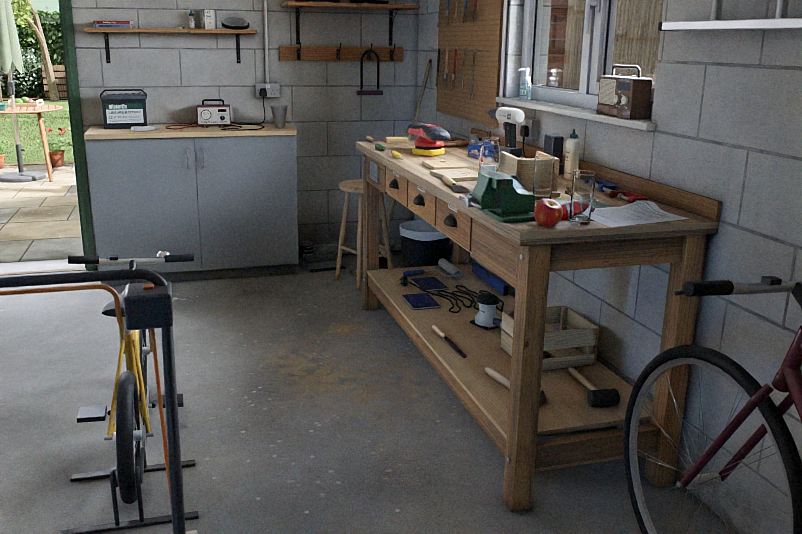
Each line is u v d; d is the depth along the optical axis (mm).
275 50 4670
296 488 2440
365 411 2961
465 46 4037
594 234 2121
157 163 4237
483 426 2537
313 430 2809
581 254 2164
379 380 3236
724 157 2193
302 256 4947
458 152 3560
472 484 2477
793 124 1933
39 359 3388
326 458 2620
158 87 4540
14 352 3459
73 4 4291
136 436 2335
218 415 2910
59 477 2474
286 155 4426
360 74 4798
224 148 4317
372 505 2356
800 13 1885
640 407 2144
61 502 2339
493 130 3804
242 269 4607
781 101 1967
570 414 2473
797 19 1782
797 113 1918
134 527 2221
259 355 3474
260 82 4698
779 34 1957
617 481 2503
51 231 5660
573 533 2231
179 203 4331
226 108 4497
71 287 1346
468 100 4047
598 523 2279
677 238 2241
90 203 4614
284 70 4718
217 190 4371
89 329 3751
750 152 2090
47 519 2253
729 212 2188
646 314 2625
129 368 2510
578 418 2447
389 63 4888
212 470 2534
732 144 2157
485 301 3181
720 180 2216
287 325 3848
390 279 3865
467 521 2283
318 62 4762
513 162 2554
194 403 3003
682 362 1943
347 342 3641
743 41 2085
